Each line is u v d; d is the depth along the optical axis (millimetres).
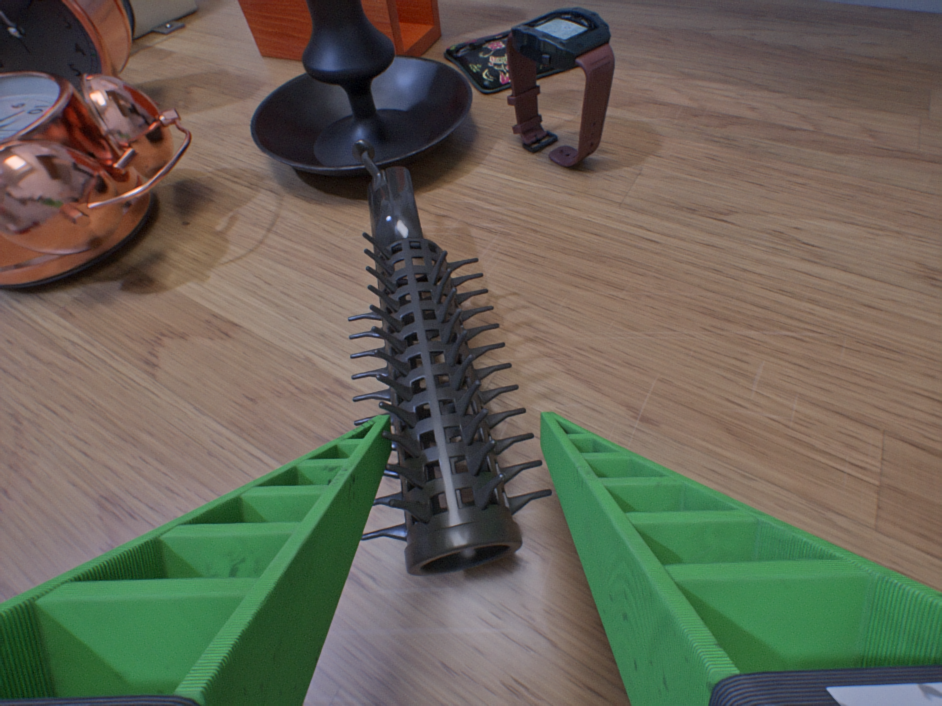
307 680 65
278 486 85
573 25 233
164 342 213
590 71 220
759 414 173
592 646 133
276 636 55
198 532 69
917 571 139
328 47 244
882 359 183
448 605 142
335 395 190
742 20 381
